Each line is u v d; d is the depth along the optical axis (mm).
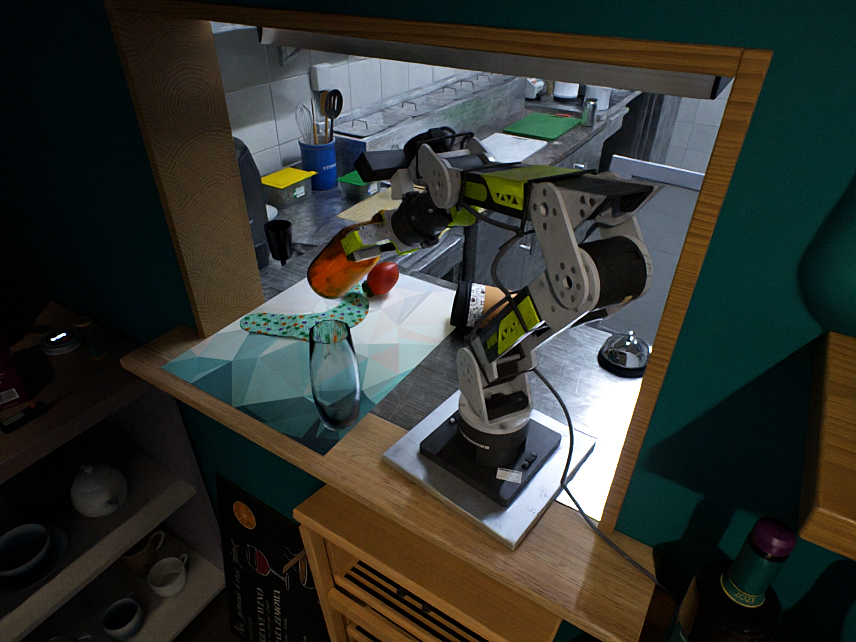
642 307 2952
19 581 1156
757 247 436
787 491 525
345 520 814
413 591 731
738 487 552
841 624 566
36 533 1216
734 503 564
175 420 1220
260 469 1161
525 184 479
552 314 493
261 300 1076
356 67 2134
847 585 540
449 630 880
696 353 507
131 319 1143
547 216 456
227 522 1351
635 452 587
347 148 1988
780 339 461
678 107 4264
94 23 743
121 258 1034
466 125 2500
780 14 361
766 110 390
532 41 442
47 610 1115
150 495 1343
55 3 767
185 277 920
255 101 1785
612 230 482
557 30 438
